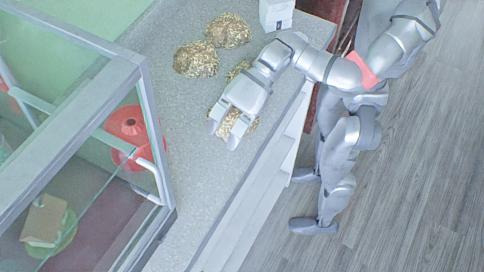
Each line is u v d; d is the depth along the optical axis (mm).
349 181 1522
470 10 2608
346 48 2178
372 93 1255
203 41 1115
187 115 1031
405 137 2115
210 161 965
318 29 1194
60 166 464
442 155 2064
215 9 1228
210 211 901
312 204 1915
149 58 1124
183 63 1083
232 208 1214
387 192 1954
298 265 1769
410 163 2037
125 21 1055
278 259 1781
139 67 523
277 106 1050
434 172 2014
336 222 1816
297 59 918
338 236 1839
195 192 924
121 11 1025
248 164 963
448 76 2328
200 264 1129
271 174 1575
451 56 2406
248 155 975
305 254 1794
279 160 1607
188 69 1078
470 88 2287
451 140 2111
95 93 493
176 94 1064
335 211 1658
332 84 902
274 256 1787
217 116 934
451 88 2285
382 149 2075
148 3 1109
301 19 1214
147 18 1095
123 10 1030
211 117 942
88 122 475
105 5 966
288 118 1383
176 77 1092
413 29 897
